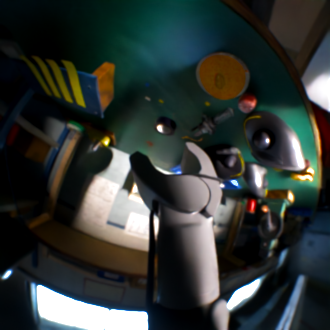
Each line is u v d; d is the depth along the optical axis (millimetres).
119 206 643
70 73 99
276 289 1552
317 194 233
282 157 129
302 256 1630
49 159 466
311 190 240
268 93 105
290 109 101
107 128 408
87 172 597
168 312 57
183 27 68
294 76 57
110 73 147
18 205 232
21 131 277
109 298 477
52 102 517
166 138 352
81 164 588
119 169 670
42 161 440
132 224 653
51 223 404
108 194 627
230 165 250
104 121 358
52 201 446
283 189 361
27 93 150
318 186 194
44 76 94
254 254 928
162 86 172
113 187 643
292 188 313
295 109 94
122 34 83
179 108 214
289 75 61
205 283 66
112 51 112
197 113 210
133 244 636
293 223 847
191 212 107
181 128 278
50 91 139
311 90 67
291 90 75
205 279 69
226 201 948
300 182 247
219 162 270
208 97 165
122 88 196
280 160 133
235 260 695
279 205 373
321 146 373
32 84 107
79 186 570
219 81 111
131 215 659
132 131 376
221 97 139
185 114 225
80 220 543
